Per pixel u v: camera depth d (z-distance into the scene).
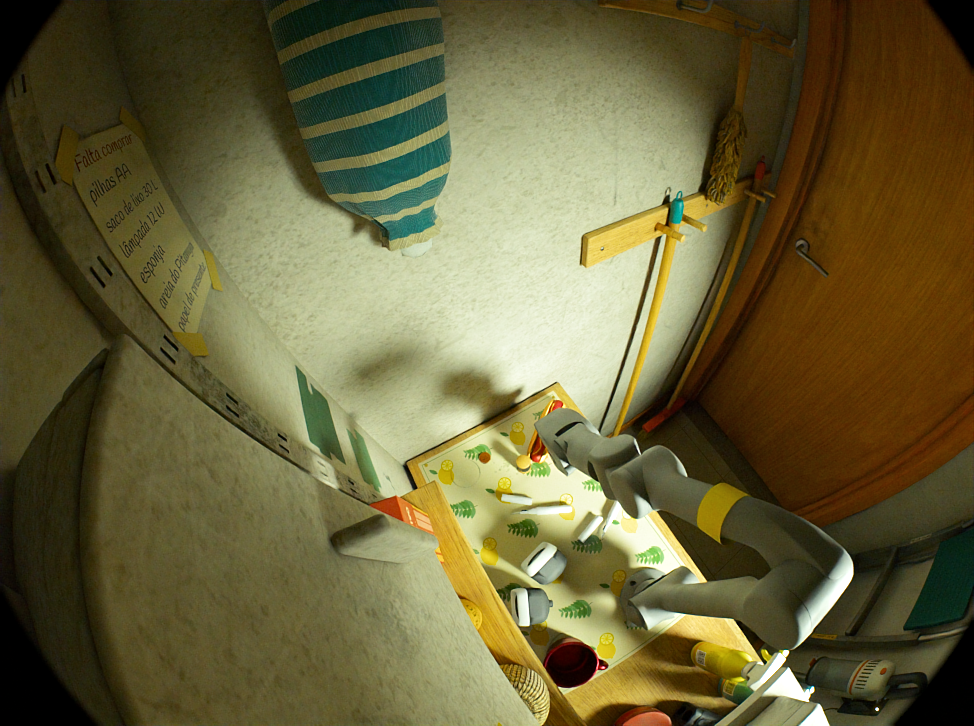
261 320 0.328
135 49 0.080
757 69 0.379
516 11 0.225
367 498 0.362
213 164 0.202
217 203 0.227
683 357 1.267
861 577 0.523
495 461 0.692
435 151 0.220
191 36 0.110
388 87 0.162
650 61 0.317
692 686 0.333
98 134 0.078
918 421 0.424
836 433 0.783
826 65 0.311
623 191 0.470
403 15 0.134
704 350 1.227
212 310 0.224
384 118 0.176
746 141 0.518
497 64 0.264
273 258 0.296
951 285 0.257
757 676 0.199
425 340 0.492
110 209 0.102
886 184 0.374
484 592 0.293
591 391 0.962
